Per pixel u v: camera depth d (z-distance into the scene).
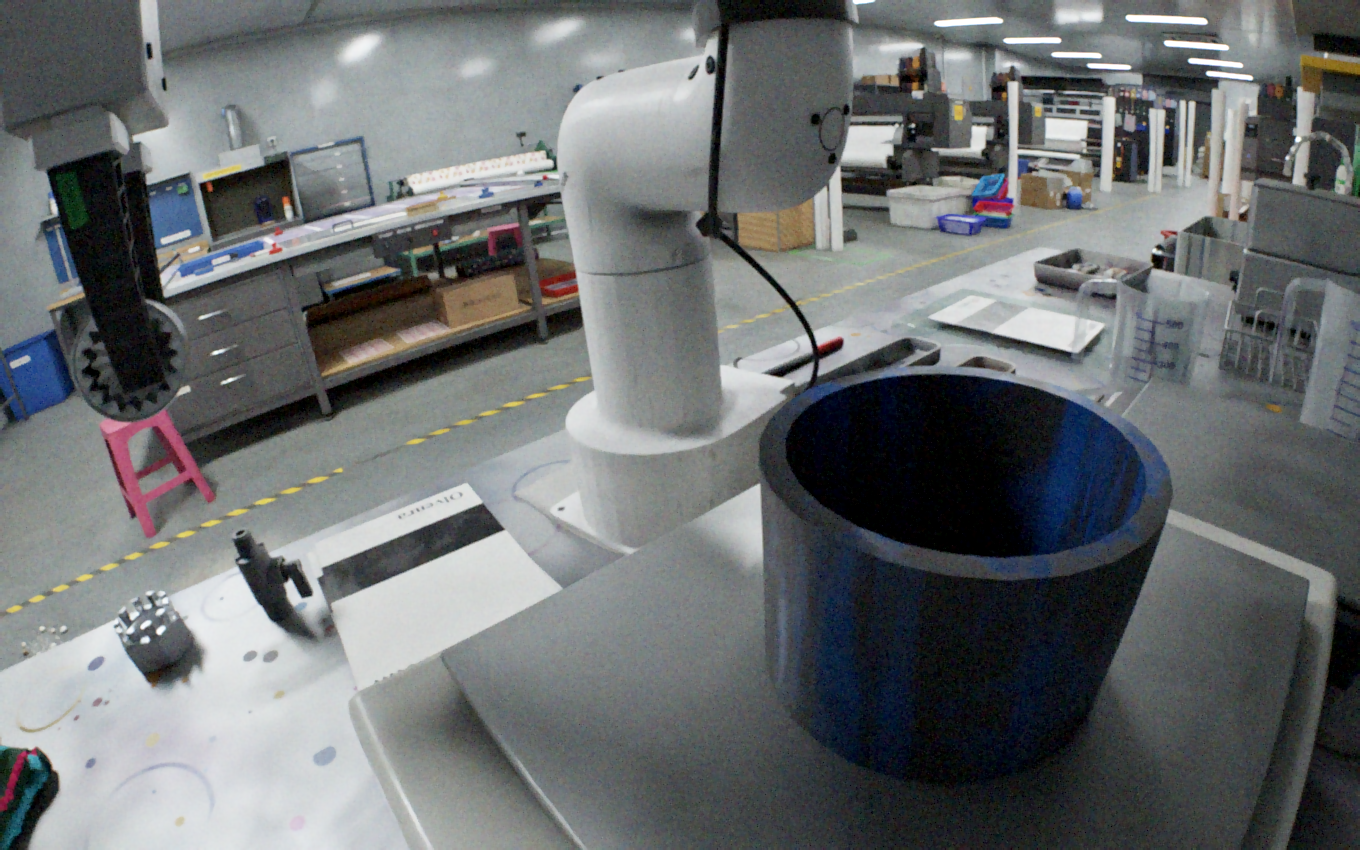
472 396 3.033
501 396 2.993
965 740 0.132
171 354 0.199
